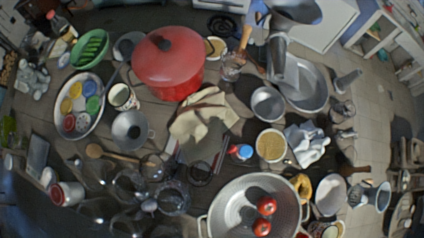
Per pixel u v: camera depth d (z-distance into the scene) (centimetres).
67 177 56.5
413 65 126.8
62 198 41.9
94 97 63.2
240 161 56.9
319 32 141.8
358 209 127.8
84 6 173.6
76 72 67.3
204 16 171.9
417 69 119.9
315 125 63.8
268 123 63.5
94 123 59.2
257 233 48.6
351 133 61.7
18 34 157.2
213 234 46.0
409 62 131.5
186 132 61.1
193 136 61.3
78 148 59.5
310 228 52.2
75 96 63.2
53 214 119.6
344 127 64.0
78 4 185.4
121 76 66.7
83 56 69.3
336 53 168.3
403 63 150.1
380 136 146.3
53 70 67.9
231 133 62.4
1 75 132.2
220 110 60.4
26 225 109.9
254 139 62.1
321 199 57.1
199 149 59.7
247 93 65.9
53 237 112.6
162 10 174.2
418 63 114.4
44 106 63.3
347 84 64.7
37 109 62.8
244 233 52.7
